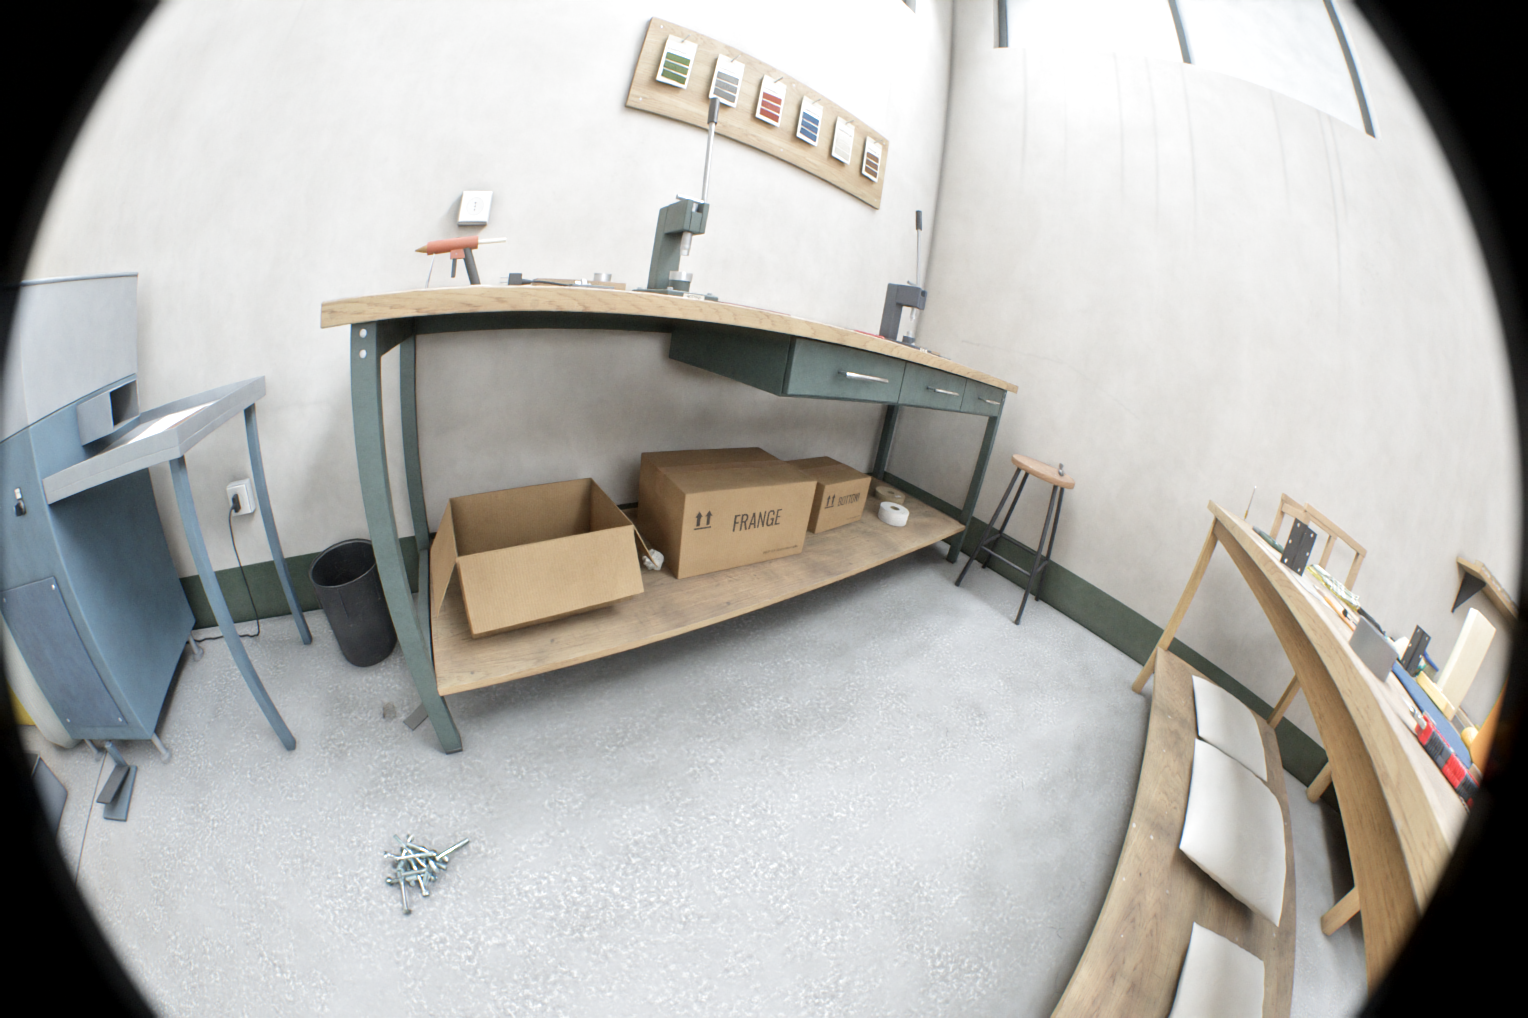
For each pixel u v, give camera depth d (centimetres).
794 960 49.2
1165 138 77.7
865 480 168.3
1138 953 23.9
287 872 23.8
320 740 54.2
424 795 58.7
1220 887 25.2
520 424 118.5
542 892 51.7
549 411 123.0
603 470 143.3
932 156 173.4
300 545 78.0
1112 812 72.8
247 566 63.3
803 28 103.0
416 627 58.8
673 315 65.4
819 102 124.0
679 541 114.1
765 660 124.3
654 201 113.4
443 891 43.0
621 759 84.7
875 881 65.2
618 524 105.0
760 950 50.7
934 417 220.2
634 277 121.8
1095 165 114.2
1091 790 81.5
